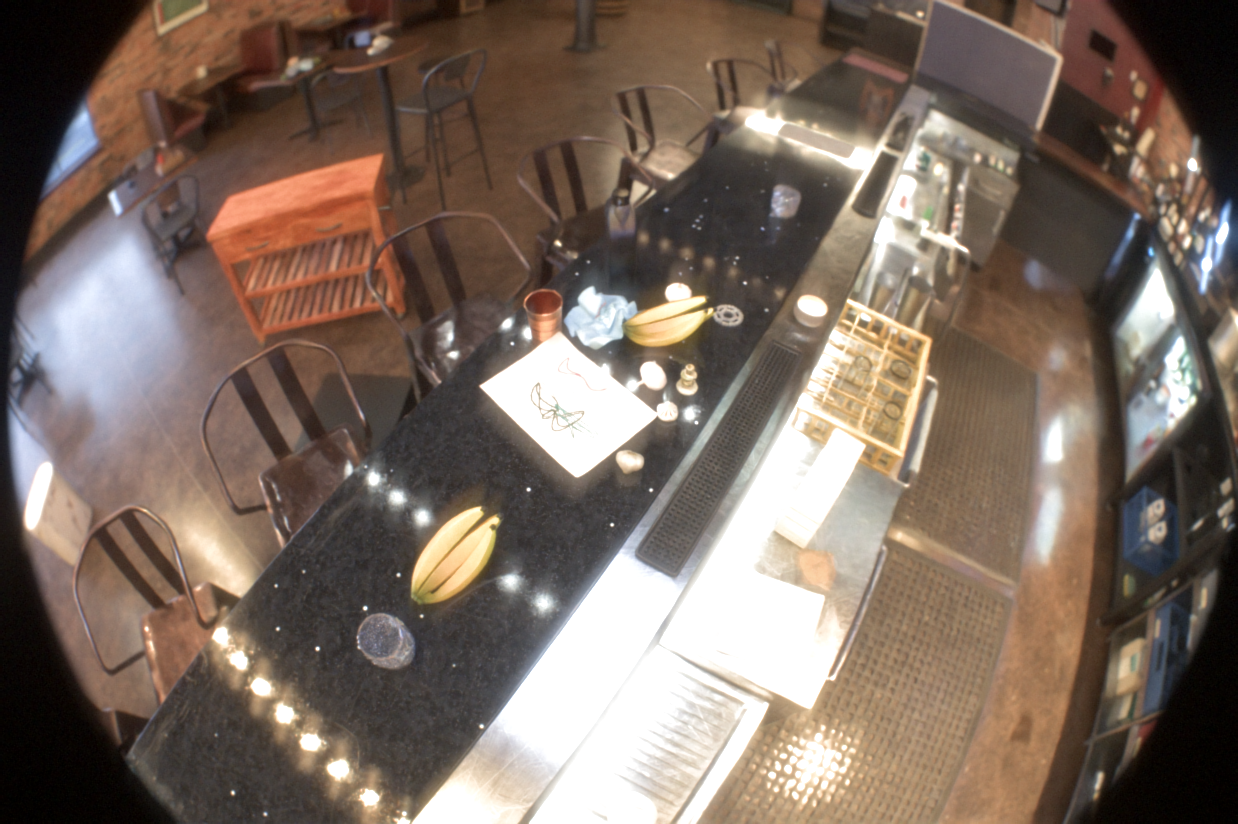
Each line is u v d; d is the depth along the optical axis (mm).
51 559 1614
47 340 2659
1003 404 2551
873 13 5073
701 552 941
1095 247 2910
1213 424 1479
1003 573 1949
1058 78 3973
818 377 1583
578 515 962
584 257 1404
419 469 1003
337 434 1433
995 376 2678
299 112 4896
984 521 2116
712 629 1060
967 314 3006
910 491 2220
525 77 5090
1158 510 1732
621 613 868
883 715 1618
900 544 2066
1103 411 2566
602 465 1028
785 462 1316
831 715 1635
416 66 5575
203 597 1079
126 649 1478
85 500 1829
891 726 1587
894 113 2327
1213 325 1504
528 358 1182
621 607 874
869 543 1181
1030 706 1556
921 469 2300
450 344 1660
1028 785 1326
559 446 1049
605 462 1032
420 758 675
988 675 1668
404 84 5142
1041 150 2533
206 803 525
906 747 1531
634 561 927
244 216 2060
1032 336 2937
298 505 1287
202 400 2379
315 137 4360
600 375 1160
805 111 2169
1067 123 4267
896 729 1578
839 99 2342
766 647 1028
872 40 5350
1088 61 3561
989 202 2862
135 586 971
